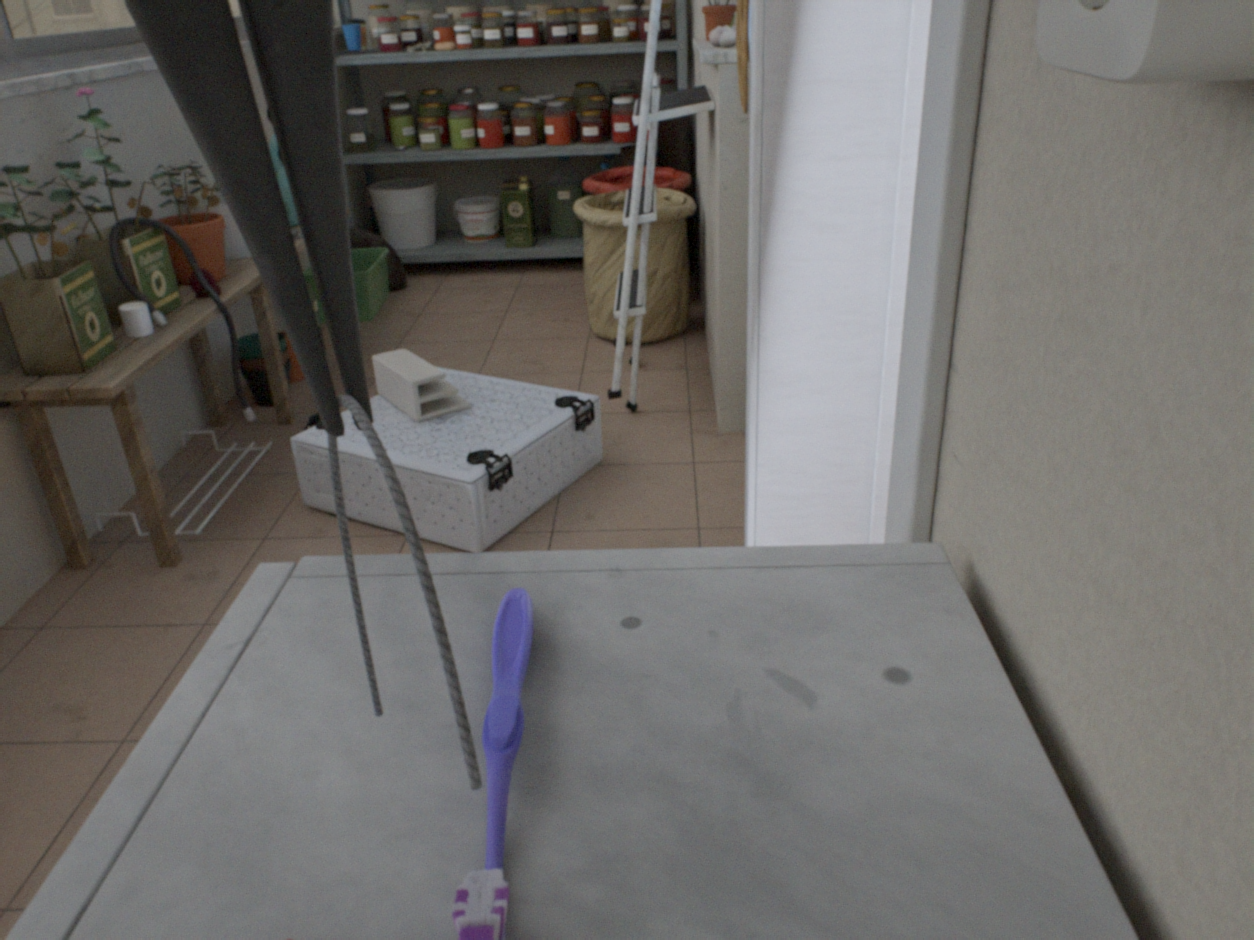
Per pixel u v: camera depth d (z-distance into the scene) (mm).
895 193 1336
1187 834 262
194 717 365
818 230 1361
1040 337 355
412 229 4163
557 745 340
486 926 252
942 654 375
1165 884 275
